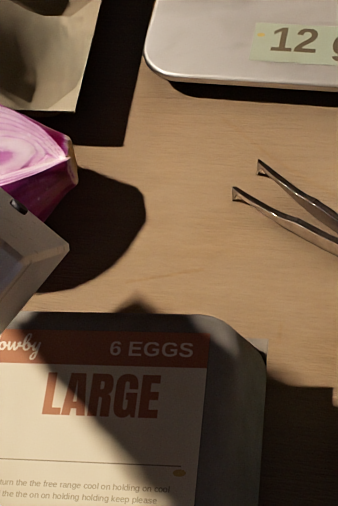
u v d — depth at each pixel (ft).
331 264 1.679
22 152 1.681
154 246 1.741
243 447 1.356
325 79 1.781
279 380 1.597
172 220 1.761
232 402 1.350
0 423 1.371
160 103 1.882
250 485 1.368
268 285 1.677
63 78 1.929
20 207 1.122
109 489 1.307
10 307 1.076
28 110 1.797
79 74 1.887
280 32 1.842
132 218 1.774
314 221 1.721
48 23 1.898
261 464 1.538
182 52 1.854
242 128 1.831
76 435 1.348
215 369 1.366
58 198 1.680
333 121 1.810
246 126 1.831
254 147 1.808
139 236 1.755
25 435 1.358
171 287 1.700
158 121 1.864
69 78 1.917
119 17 1.995
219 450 1.315
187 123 1.853
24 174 1.641
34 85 1.931
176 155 1.823
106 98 1.905
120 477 1.313
